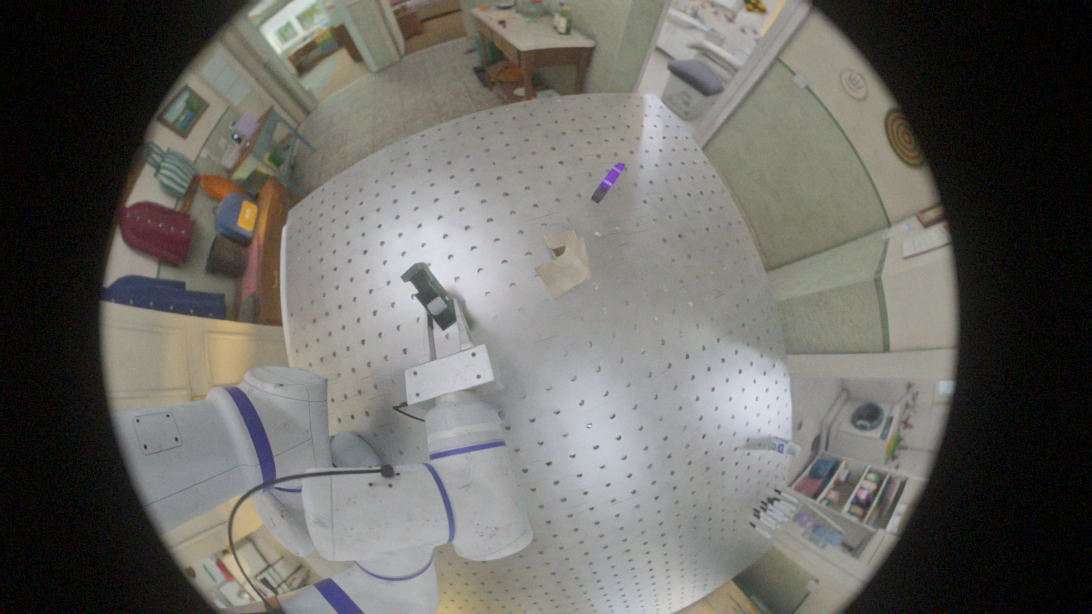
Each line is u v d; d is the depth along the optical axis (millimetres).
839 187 429
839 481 668
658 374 457
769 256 1199
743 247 482
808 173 603
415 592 135
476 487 218
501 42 683
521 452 445
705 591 372
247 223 791
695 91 1086
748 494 418
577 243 472
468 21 1324
